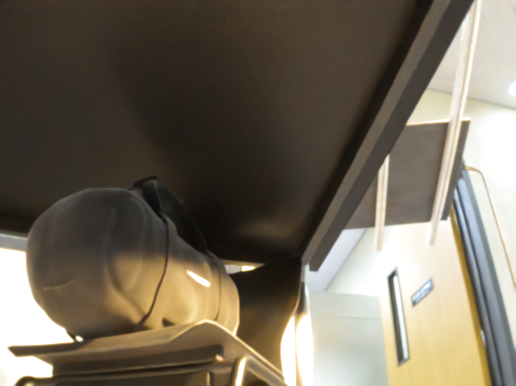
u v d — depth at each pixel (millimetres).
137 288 727
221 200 1164
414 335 3025
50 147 1027
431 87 3309
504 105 3405
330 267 5220
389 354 3297
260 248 1325
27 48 825
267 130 985
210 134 995
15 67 857
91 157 1051
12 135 997
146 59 851
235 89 904
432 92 3314
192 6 769
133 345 676
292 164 1063
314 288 5594
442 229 2923
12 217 1235
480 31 2930
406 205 1269
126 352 776
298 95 913
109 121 968
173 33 809
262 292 1194
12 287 1948
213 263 942
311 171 1080
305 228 1250
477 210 2718
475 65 3142
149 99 924
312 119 960
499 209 2777
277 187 1124
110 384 780
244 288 1237
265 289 1197
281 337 1055
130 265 712
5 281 1956
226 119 963
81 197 744
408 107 929
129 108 941
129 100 925
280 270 1219
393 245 3533
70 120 965
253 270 1274
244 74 877
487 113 3318
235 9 773
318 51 835
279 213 1201
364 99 917
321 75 876
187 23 794
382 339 3843
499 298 2383
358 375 3625
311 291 3987
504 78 3214
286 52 838
